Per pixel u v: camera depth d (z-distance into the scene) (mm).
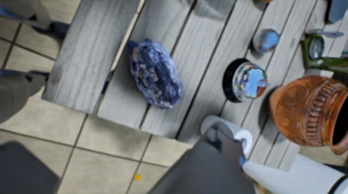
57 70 189
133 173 1059
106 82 227
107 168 982
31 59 732
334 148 246
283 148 411
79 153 900
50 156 844
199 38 254
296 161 1024
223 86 286
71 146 878
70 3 748
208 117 285
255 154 368
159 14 223
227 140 104
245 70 261
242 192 54
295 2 325
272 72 336
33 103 769
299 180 938
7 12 392
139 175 1072
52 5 722
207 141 100
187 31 244
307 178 916
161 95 203
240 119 325
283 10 314
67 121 846
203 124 282
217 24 261
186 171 51
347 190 788
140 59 191
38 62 745
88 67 202
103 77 211
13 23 681
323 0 359
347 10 409
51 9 724
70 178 907
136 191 1095
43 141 817
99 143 935
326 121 230
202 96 277
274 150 396
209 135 102
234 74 271
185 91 263
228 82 279
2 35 675
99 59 205
